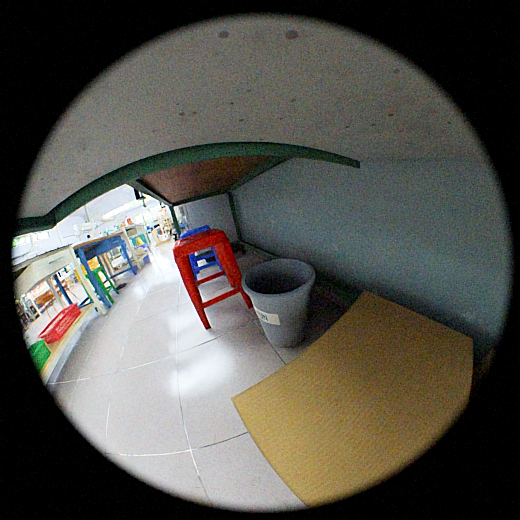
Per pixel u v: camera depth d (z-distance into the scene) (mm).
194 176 577
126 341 544
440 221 170
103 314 792
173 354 494
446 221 154
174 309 821
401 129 63
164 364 439
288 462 61
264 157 547
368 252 412
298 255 804
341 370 173
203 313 607
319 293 739
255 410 141
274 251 1054
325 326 533
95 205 5876
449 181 112
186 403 293
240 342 543
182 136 77
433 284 219
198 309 591
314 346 232
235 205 1471
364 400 113
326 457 57
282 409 138
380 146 123
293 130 106
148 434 147
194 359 473
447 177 113
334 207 475
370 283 436
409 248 274
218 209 1428
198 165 452
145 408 235
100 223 6570
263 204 940
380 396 107
